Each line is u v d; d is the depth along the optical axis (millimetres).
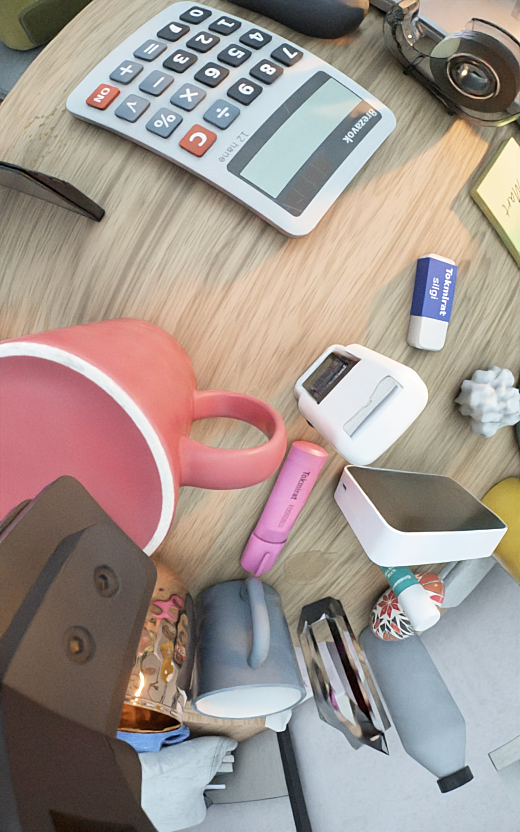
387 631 232
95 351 69
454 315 171
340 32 82
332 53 96
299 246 145
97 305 141
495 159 125
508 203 136
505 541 204
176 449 85
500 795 105
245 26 76
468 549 152
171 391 99
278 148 113
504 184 130
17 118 85
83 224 123
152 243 134
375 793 222
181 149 107
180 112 99
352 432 106
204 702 169
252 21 81
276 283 151
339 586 255
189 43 77
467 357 184
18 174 57
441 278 149
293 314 159
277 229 136
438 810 141
